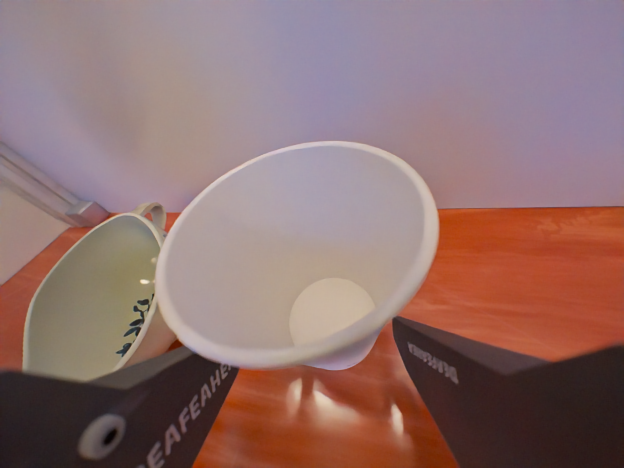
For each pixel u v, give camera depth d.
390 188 0.084
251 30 0.125
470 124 0.140
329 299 0.155
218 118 0.172
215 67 0.144
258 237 0.119
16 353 0.196
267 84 0.146
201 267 0.086
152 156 0.218
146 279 0.196
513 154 0.149
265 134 0.174
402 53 0.120
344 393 0.126
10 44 0.159
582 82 0.115
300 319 0.150
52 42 0.152
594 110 0.122
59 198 0.296
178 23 0.130
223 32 0.129
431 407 0.070
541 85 0.119
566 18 0.099
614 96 0.116
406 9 0.107
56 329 0.147
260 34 0.126
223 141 0.187
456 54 0.116
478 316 0.137
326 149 0.096
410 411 0.116
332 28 0.118
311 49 0.127
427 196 0.062
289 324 0.150
